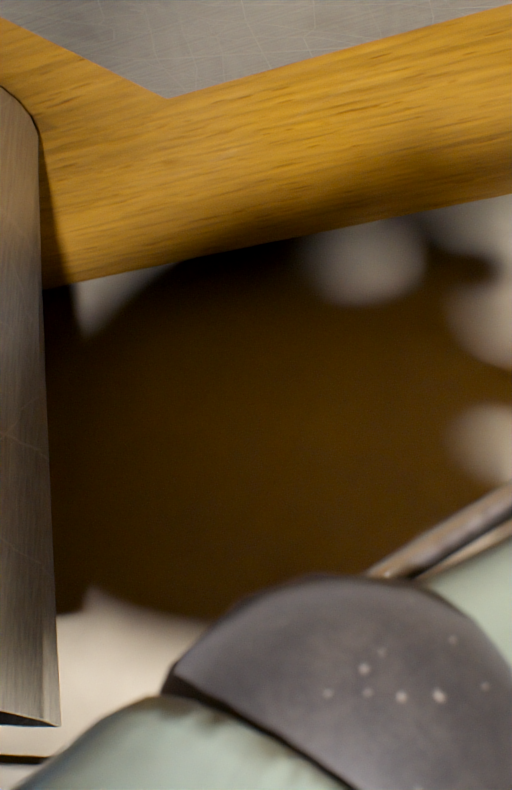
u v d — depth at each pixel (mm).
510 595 108
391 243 516
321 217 502
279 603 104
